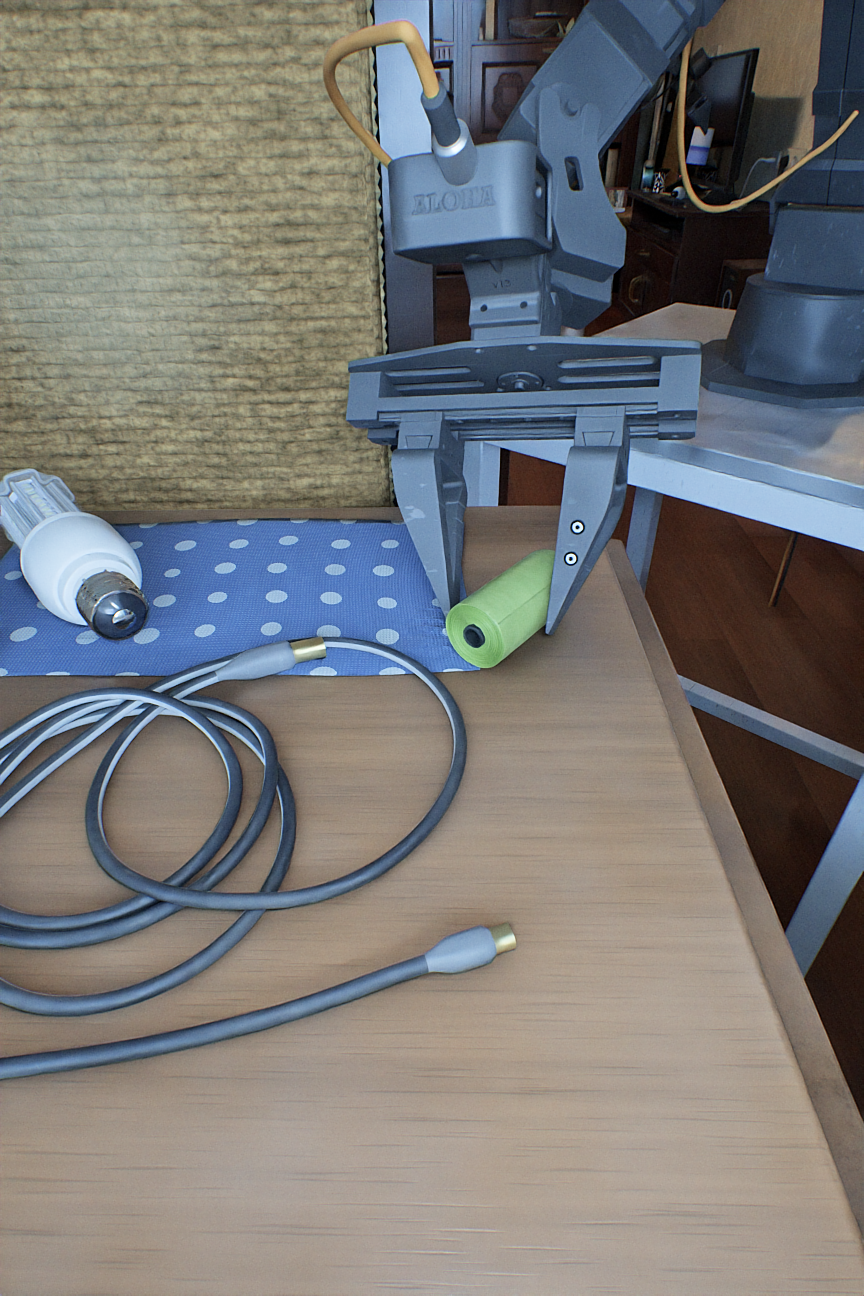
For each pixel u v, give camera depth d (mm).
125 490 513
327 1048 188
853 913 1031
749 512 562
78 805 257
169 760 274
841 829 638
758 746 1302
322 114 406
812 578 1758
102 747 281
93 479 510
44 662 324
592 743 277
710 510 2064
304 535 415
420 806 253
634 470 611
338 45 203
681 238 2736
